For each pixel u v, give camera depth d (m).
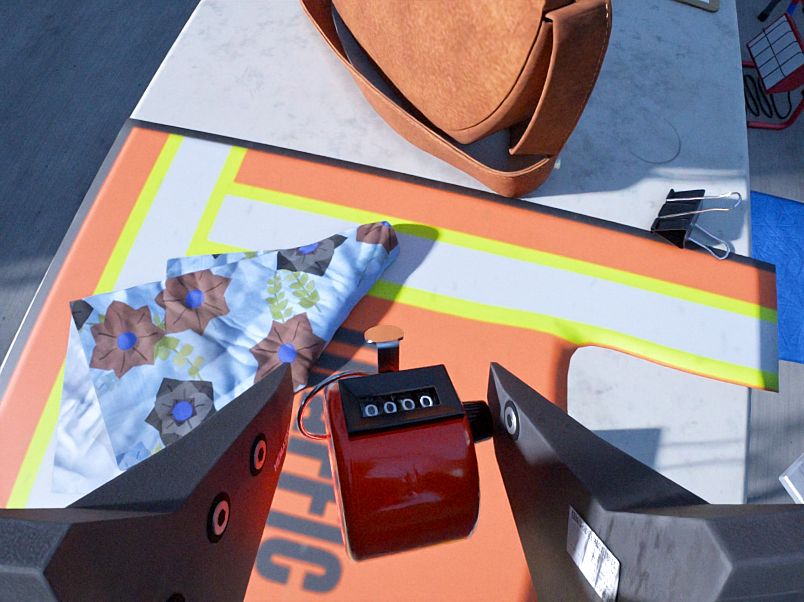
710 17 0.553
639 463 0.081
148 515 0.063
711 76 0.519
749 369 0.404
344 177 0.450
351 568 0.342
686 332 0.412
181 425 0.364
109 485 0.074
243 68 0.493
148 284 0.401
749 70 1.530
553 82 0.309
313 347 0.382
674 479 0.373
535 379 0.394
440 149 0.439
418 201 0.444
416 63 0.394
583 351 0.406
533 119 0.344
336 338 0.399
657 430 0.386
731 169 0.476
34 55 1.439
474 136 0.402
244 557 0.094
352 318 0.405
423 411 0.109
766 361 0.407
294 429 0.373
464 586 0.341
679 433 0.385
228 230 0.428
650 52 0.526
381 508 0.102
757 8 1.647
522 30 0.291
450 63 0.357
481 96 0.352
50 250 1.215
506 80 0.324
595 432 0.384
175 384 0.378
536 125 0.352
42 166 1.299
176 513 0.069
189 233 0.425
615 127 0.486
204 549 0.078
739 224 0.454
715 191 0.466
